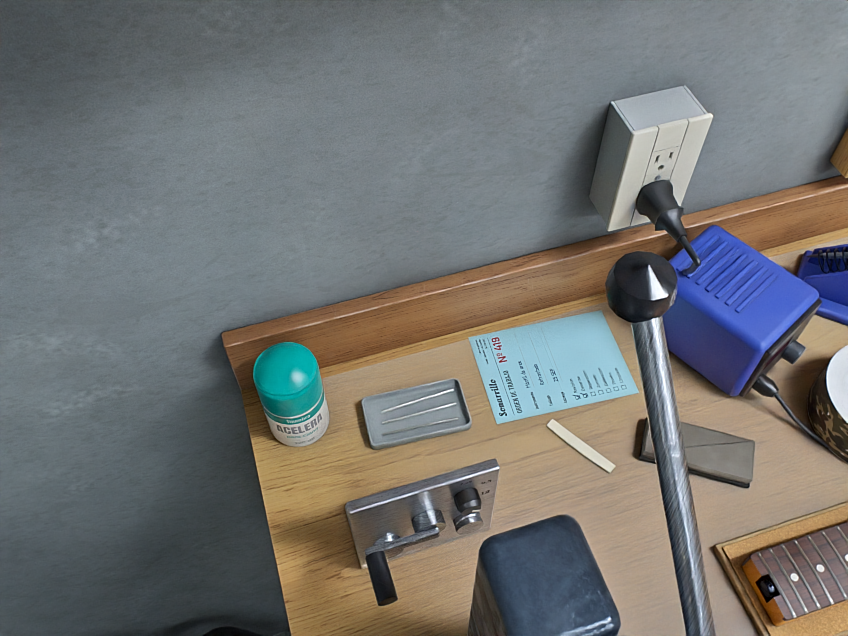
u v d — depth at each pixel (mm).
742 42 651
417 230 713
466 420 769
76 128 526
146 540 1036
